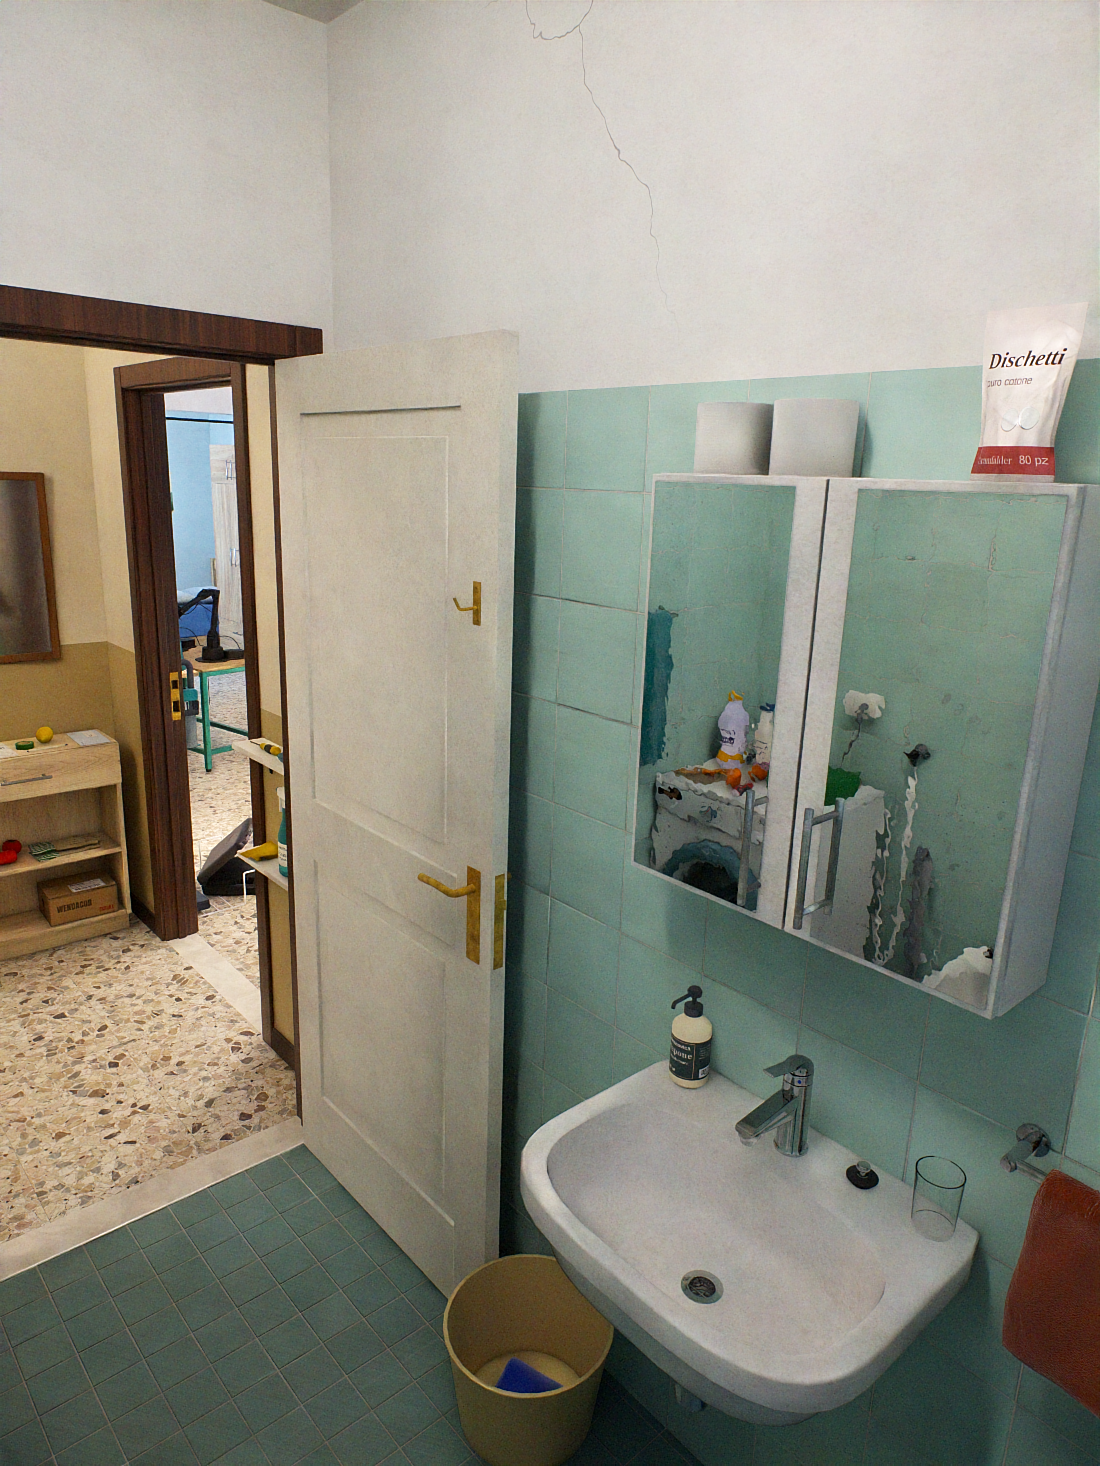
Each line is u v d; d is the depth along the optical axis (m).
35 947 3.763
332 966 2.456
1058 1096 1.261
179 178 2.021
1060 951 1.232
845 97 1.286
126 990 3.520
